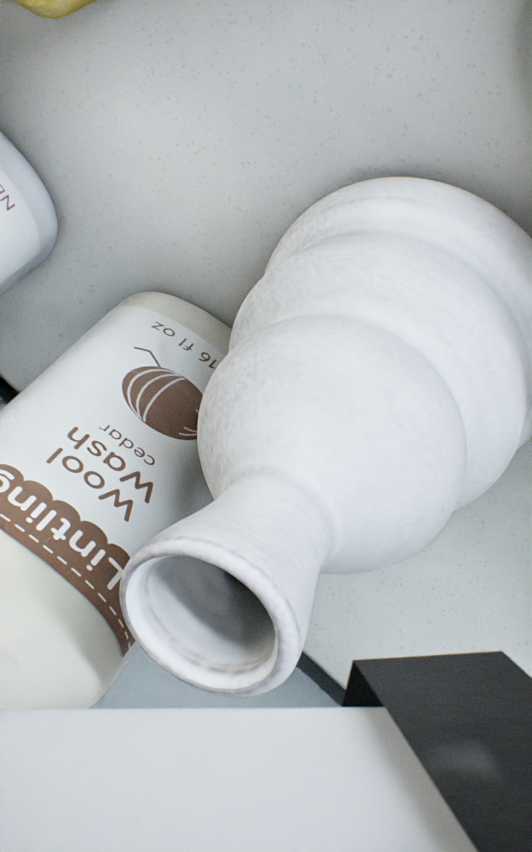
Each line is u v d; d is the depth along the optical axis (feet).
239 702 1.598
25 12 1.320
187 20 1.255
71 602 1.095
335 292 1.123
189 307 1.404
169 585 0.991
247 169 1.313
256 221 1.340
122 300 1.460
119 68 1.311
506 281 1.171
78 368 1.285
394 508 1.043
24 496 1.138
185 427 1.281
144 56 1.293
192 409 1.301
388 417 1.028
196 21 1.252
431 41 1.171
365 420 1.024
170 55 1.281
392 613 1.537
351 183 1.276
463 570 1.463
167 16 1.261
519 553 1.421
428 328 1.104
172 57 1.282
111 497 1.181
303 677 1.678
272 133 1.282
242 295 1.393
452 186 1.206
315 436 1.021
